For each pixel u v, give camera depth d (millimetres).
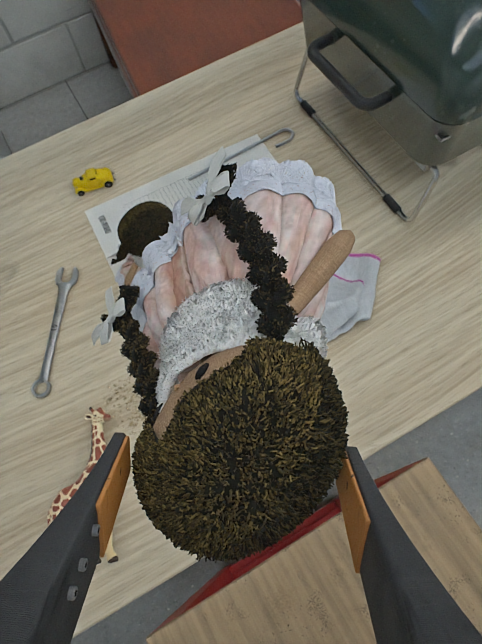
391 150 718
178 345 150
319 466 115
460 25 448
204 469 111
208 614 527
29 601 83
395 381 578
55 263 683
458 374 575
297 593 528
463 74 453
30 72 1982
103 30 1727
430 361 584
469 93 460
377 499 114
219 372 120
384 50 511
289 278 165
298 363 122
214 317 149
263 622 520
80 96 2040
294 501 114
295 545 547
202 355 140
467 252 640
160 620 1240
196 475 110
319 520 1170
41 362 623
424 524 546
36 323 647
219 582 926
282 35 838
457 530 541
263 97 782
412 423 556
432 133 517
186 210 169
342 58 596
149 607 1254
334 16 559
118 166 747
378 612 99
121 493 130
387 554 99
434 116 494
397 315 612
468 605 511
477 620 506
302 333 152
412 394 570
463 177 689
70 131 785
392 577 94
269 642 512
